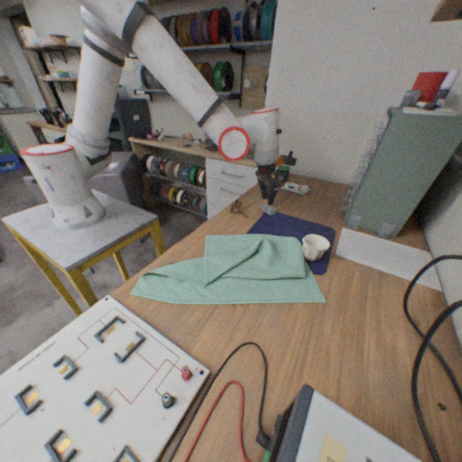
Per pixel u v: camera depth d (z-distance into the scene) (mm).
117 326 371
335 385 318
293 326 396
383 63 749
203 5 1469
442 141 486
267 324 398
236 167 1564
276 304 435
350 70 804
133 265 1773
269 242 557
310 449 156
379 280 497
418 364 281
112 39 470
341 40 776
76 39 2266
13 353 1178
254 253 563
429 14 646
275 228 669
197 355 349
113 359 327
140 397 288
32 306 1428
